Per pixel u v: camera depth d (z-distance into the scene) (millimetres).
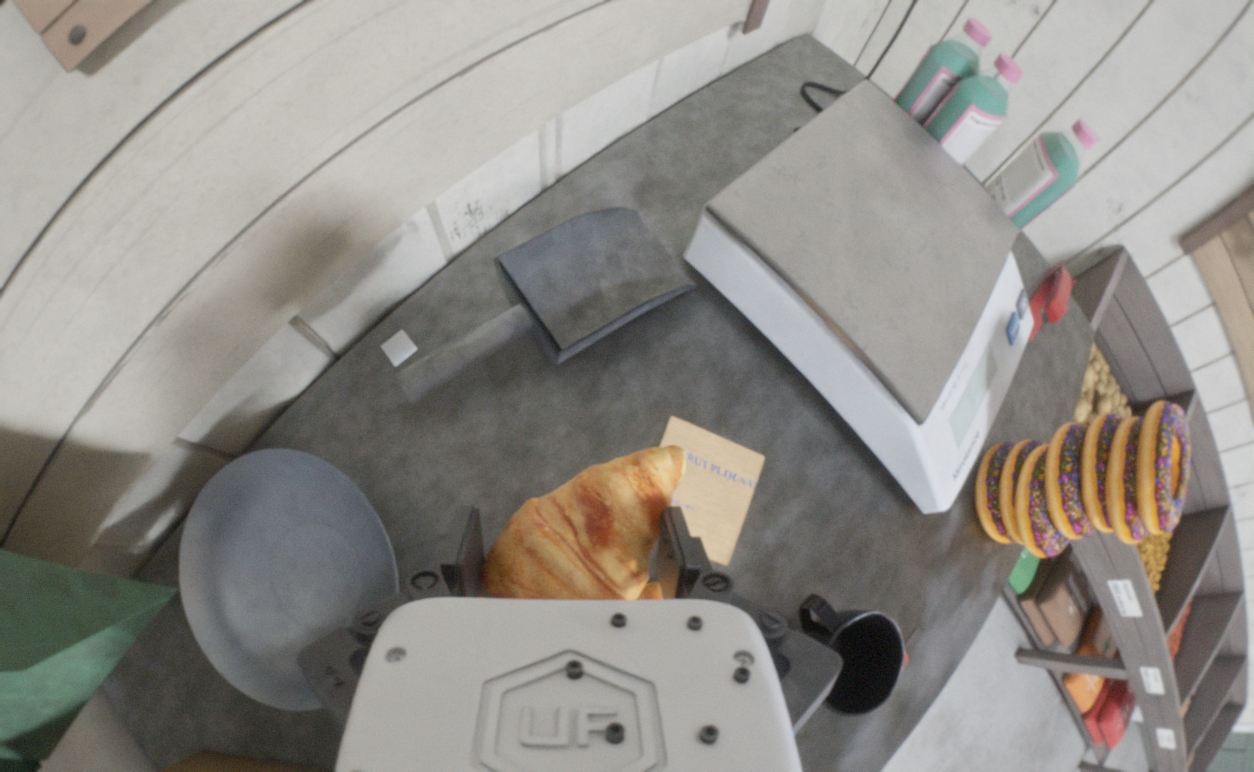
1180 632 589
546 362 420
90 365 190
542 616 119
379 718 89
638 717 90
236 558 351
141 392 238
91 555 295
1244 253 257
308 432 399
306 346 383
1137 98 360
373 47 200
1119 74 367
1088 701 907
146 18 102
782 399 418
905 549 387
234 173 197
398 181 298
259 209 227
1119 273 579
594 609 122
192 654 344
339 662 125
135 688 327
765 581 380
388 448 398
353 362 415
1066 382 438
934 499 354
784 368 425
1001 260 351
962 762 1074
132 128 133
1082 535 270
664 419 411
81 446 213
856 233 345
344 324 404
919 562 384
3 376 138
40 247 127
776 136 495
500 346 383
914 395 313
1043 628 1006
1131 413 734
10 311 126
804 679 119
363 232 310
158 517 356
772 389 420
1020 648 1155
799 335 375
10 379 143
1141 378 666
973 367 354
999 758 1064
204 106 156
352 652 129
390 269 398
